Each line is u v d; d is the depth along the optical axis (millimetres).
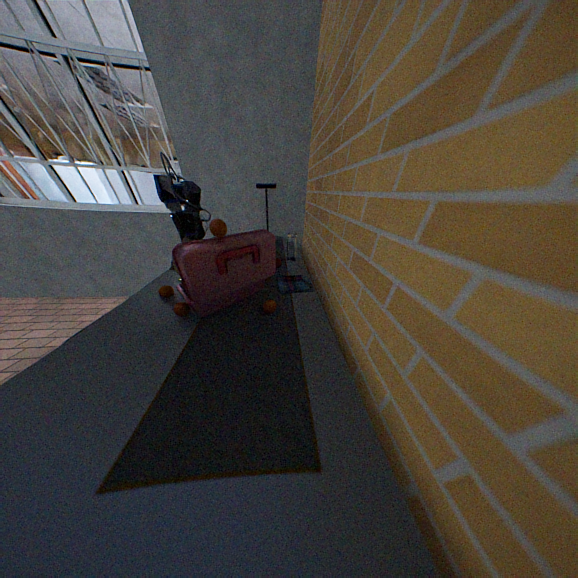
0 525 244
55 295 1999
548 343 158
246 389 365
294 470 264
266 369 405
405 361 314
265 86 1119
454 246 229
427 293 267
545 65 170
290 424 312
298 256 1102
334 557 211
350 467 268
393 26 374
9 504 256
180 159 1313
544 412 163
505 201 184
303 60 1069
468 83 225
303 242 1610
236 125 1212
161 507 240
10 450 301
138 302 649
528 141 173
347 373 398
